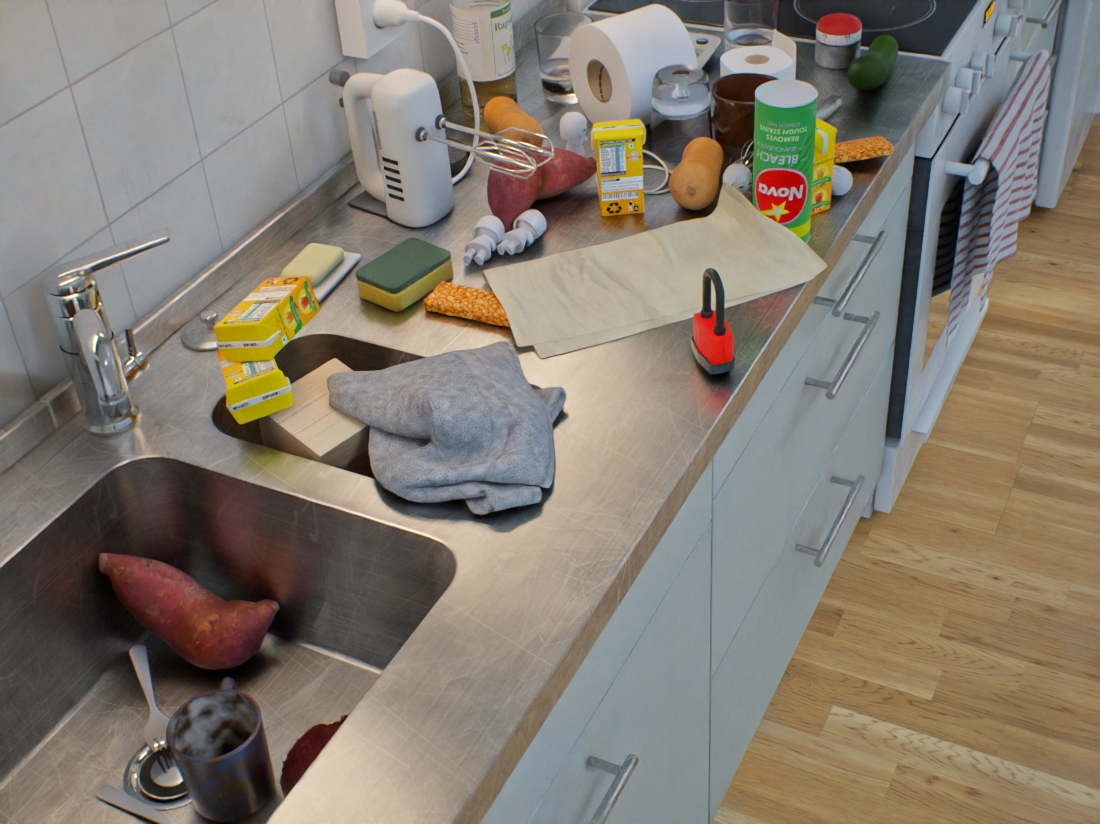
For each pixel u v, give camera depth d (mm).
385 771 1051
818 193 1650
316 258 1605
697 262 1591
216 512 1381
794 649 2131
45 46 1305
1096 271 3183
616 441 1347
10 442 1361
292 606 1404
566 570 1210
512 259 1625
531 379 1435
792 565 1985
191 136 1514
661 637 1496
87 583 1358
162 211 1500
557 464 1325
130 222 1460
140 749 1324
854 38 1959
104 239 1432
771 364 1494
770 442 1718
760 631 1902
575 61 1863
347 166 1766
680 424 1362
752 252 1599
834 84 1945
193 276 1570
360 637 1379
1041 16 2891
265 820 1254
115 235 1444
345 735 1080
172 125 1483
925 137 2067
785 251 1580
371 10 1697
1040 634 2326
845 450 2130
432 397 1312
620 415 1379
